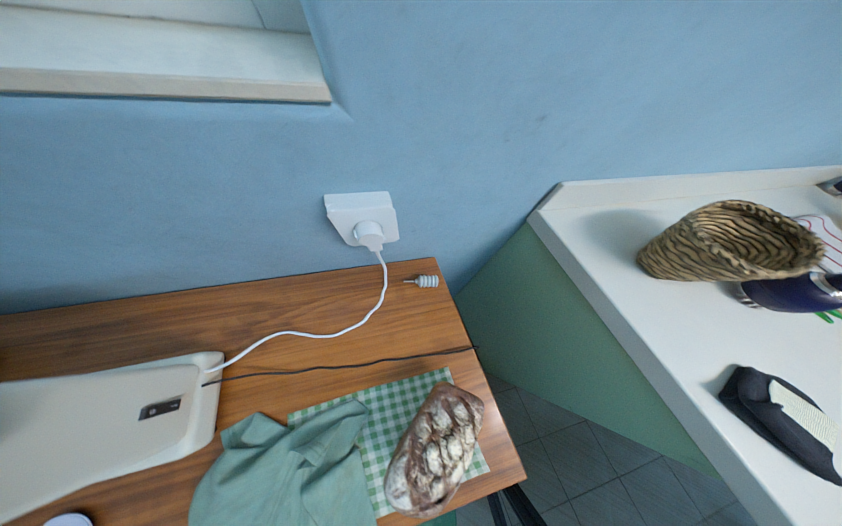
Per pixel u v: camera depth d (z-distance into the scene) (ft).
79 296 1.003
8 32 0.381
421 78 0.448
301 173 0.610
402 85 0.453
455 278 2.272
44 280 0.832
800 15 0.485
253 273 1.155
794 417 0.649
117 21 0.466
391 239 0.925
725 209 0.892
